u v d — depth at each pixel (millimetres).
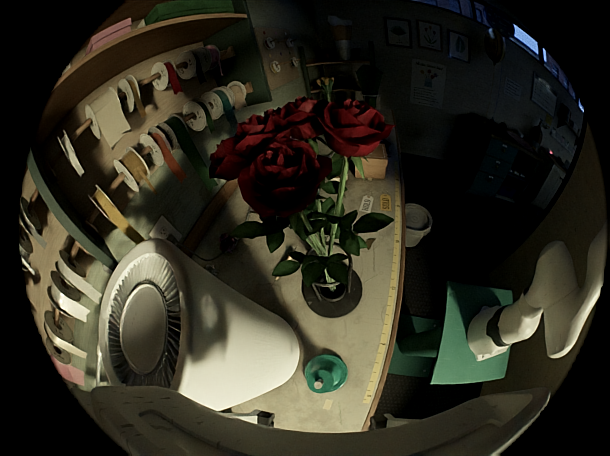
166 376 85
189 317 106
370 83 959
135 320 122
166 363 95
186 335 96
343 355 365
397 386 822
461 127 1512
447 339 372
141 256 163
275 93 944
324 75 1559
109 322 110
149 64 226
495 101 992
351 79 1593
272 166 91
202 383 88
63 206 81
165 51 243
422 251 1410
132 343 104
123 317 123
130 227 253
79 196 169
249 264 561
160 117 365
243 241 622
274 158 102
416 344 723
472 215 1514
